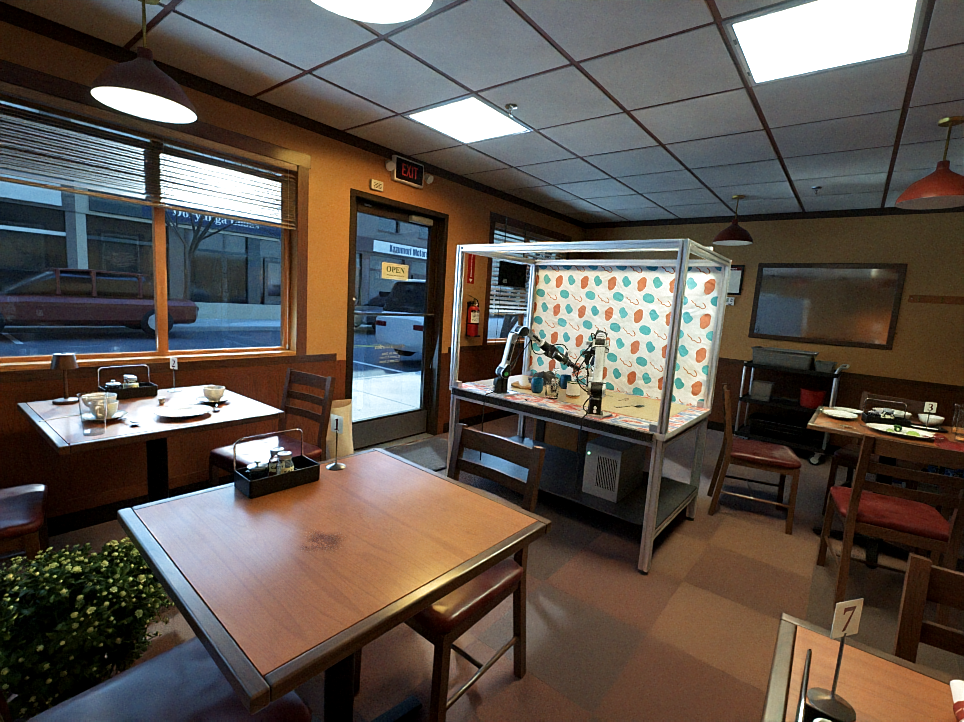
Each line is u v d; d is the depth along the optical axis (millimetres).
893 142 2758
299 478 1311
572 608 2015
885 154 2956
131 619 1371
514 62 2134
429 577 930
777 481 3770
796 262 4729
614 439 2757
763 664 1765
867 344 4404
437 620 1234
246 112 2727
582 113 2645
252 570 914
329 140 3157
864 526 2095
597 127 2837
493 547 1059
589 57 2047
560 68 2171
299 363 3202
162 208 2539
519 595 1540
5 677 1189
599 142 3093
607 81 2253
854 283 4444
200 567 912
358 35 1995
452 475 1729
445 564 979
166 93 1759
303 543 1023
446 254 4177
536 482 1517
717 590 2220
